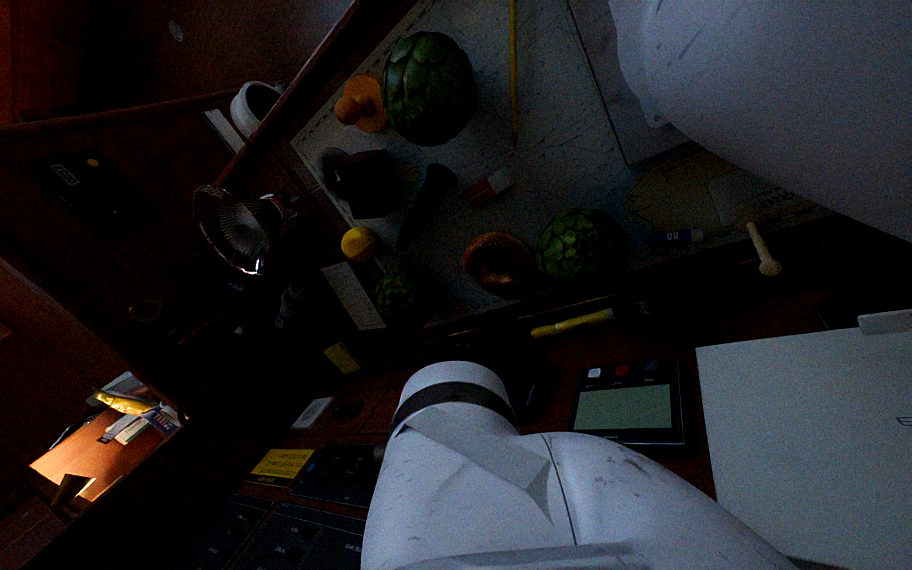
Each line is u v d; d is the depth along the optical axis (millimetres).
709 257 398
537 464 140
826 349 274
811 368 268
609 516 105
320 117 502
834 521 201
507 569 71
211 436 742
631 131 349
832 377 257
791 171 109
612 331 488
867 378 246
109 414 1816
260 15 1342
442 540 120
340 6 1207
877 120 88
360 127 462
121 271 707
